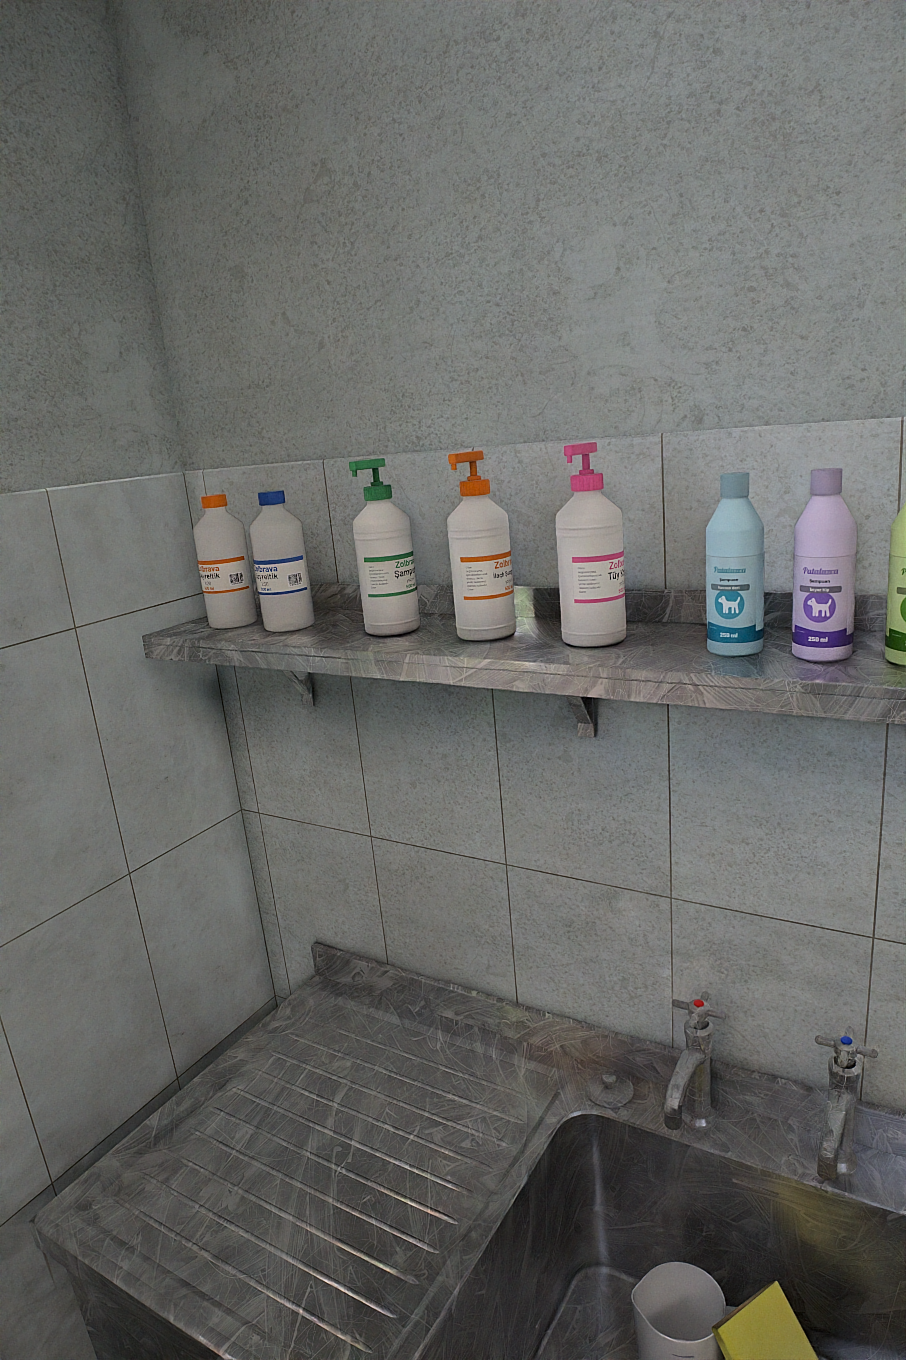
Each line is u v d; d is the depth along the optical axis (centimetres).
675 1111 101.7
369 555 105.2
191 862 144.6
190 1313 93.2
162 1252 101.8
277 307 119.8
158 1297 95.1
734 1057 115.4
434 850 132.8
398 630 107.6
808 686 76.3
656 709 106.8
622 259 94.0
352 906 146.3
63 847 123.2
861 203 80.9
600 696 87.4
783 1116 111.9
